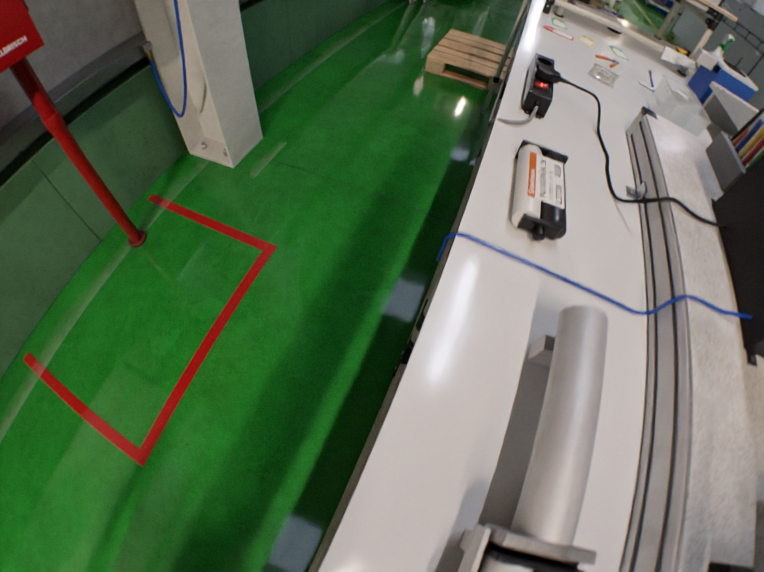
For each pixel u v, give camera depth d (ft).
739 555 0.648
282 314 4.571
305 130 6.602
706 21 2.977
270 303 4.634
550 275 1.474
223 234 5.141
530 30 3.210
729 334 1.097
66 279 4.333
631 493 0.997
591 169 1.932
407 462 1.037
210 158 5.905
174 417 3.684
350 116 6.965
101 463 3.212
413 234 5.471
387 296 4.867
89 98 3.861
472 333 1.298
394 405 1.134
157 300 4.451
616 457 1.071
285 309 4.613
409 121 7.052
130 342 4.080
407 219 5.618
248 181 5.759
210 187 5.623
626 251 1.608
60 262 4.137
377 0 10.769
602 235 1.644
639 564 0.786
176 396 3.820
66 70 3.349
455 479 1.018
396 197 5.847
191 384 3.930
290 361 4.253
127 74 4.215
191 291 4.589
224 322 4.414
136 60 3.982
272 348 4.313
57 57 3.133
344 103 7.215
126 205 5.133
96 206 4.511
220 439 3.641
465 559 0.768
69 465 3.099
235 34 4.360
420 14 10.953
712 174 1.734
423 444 1.072
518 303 1.384
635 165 1.988
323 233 5.319
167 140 5.476
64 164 3.683
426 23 10.459
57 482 2.951
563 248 1.565
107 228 4.886
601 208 1.753
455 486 1.006
